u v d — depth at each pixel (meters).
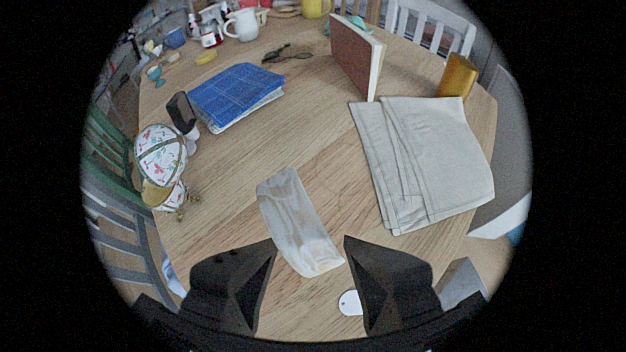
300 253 0.117
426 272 0.059
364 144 0.256
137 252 0.320
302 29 0.513
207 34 0.450
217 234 0.204
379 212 0.208
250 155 0.260
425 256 0.174
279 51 0.411
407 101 0.294
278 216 0.120
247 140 0.274
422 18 0.524
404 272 0.061
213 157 0.262
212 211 0.219
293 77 0.352
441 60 0.416
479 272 0.658
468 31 0.378
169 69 0.469
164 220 0.212
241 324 0.063
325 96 0.315
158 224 0.209
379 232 0.196
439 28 0.496
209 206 0.223
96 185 0.251
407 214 0.201
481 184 0.205
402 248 0.184
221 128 0.285
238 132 0.284
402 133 0.261
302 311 0.157
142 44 2.530
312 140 0.267
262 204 0.127
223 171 0.249
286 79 0.350
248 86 0.305
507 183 0.532
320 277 0.176
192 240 0.199
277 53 0.399
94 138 1.372
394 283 0.058
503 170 0.584
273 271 0.181
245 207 0.221
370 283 0.095
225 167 0.252
